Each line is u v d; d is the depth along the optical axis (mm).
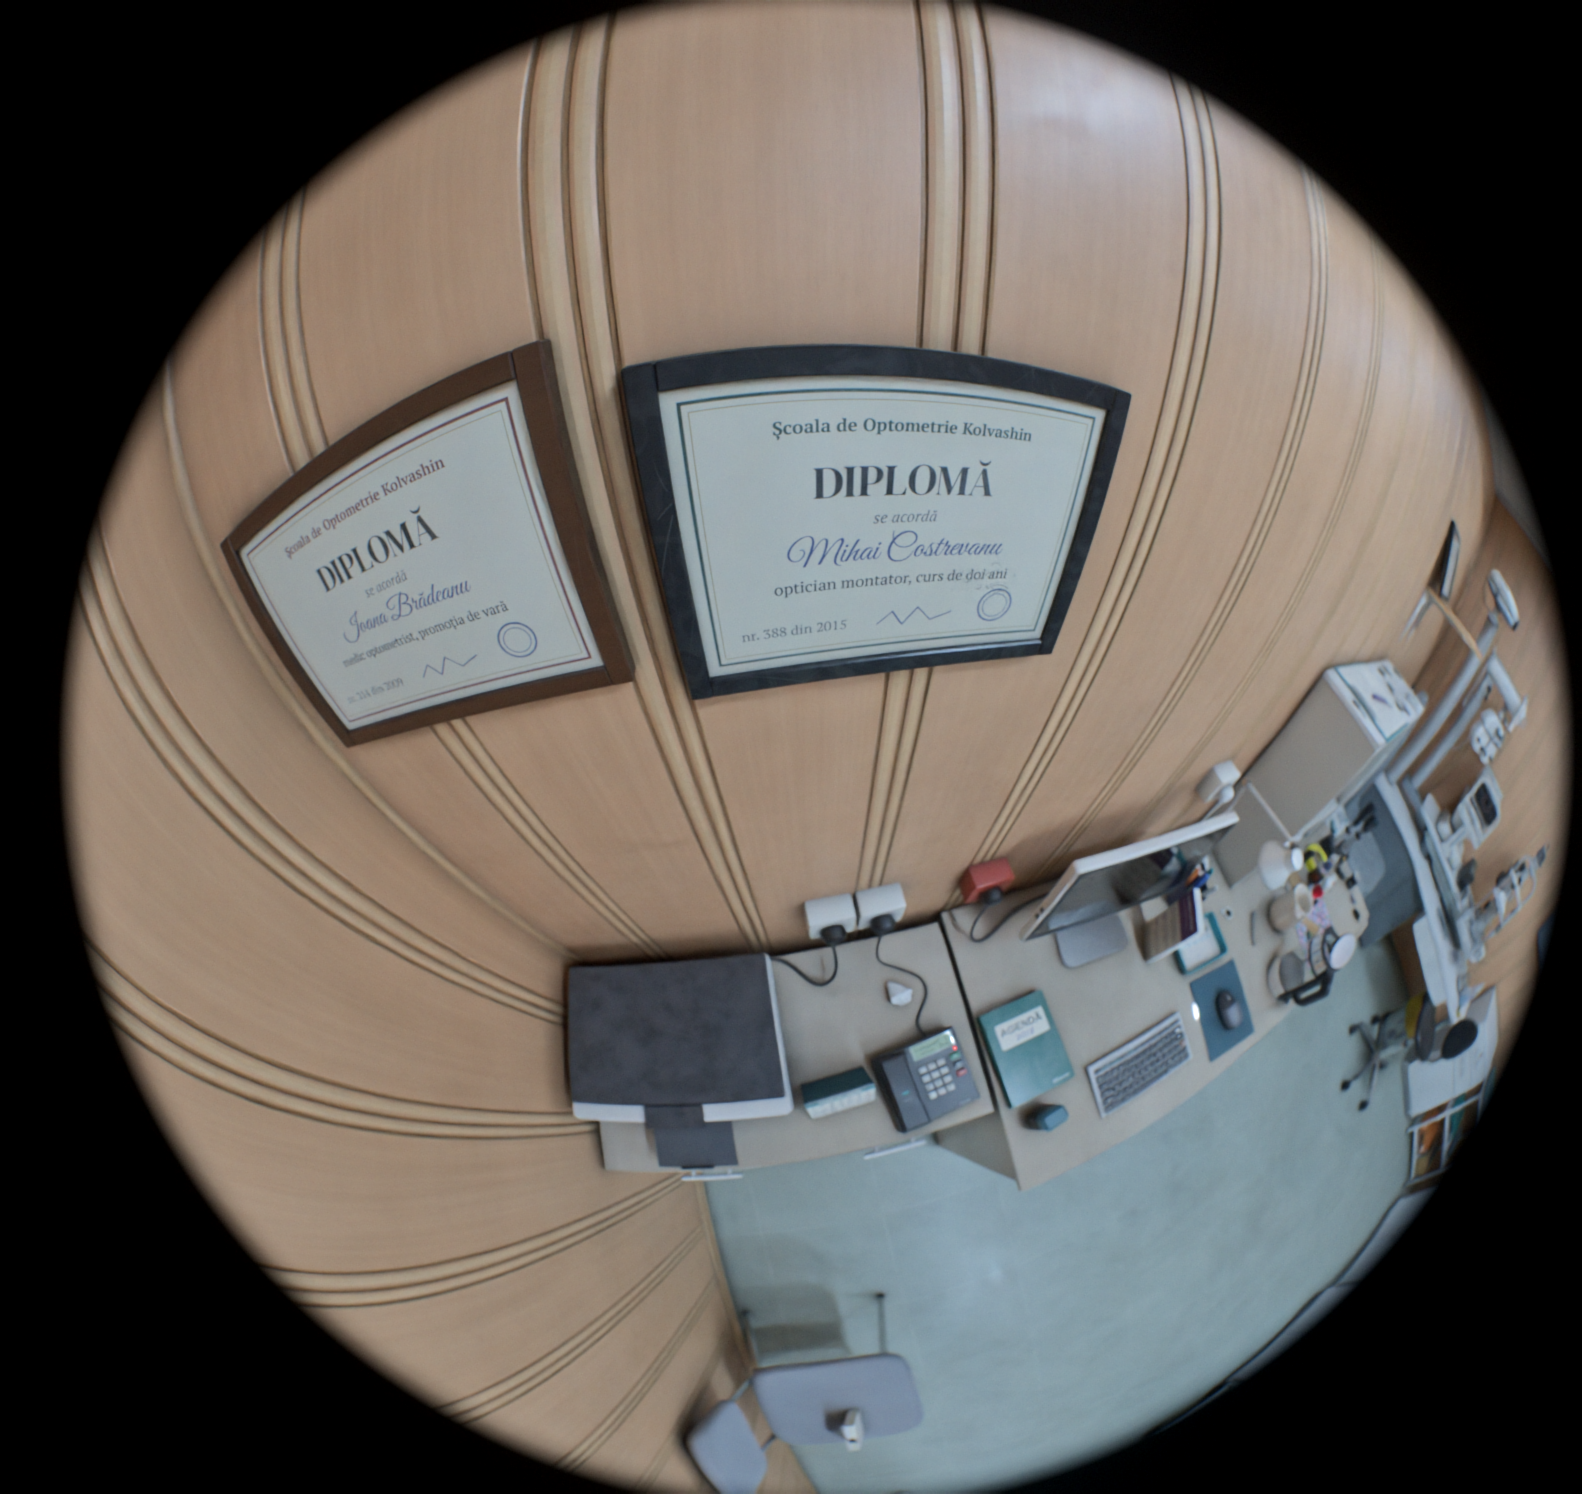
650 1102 599
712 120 75
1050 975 874
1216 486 294
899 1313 742
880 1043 810
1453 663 739
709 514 264
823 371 203
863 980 895
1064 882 683
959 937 945
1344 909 814
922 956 923
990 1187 1052
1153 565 364
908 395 224
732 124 80
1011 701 484
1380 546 348
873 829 636
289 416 105
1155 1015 778
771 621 336
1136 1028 768
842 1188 1094
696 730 428
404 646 265
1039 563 334
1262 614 445
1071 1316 591
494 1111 427
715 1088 623
